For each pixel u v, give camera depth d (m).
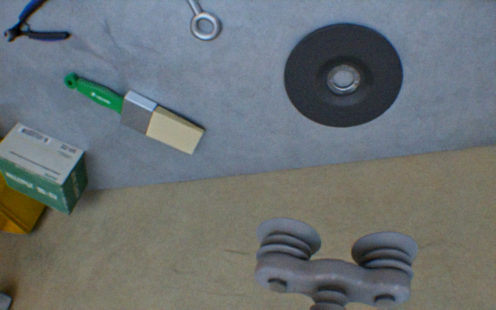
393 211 0.314
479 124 0.291
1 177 0.480
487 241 0.242
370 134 0.340
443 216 0.284
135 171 0.482
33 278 0.449
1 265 0.517
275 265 0.118
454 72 0.255
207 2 0.255
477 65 0.241
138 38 0.295
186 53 0.302
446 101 0.282
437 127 0.310
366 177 0.362
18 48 0.320
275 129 0.362
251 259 0.340
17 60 0.336
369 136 0.342
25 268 0.478
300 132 0.358
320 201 0.363
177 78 0.329
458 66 0.248
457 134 0.310
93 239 0.466
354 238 0.311
